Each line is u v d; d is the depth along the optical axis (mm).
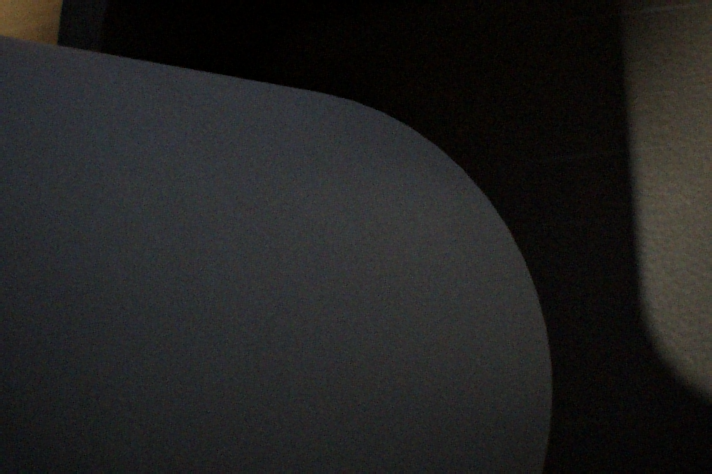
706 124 262
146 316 85
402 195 127
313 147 119
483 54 280
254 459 93
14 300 75
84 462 78
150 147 95
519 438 133
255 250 99
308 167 114
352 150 126
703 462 252
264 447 94
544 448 139
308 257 105
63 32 255
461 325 124
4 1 329
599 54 272
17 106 85
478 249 134
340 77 291
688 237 260
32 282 76
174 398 85
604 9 273
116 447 80
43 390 75
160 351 85
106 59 109
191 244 92
